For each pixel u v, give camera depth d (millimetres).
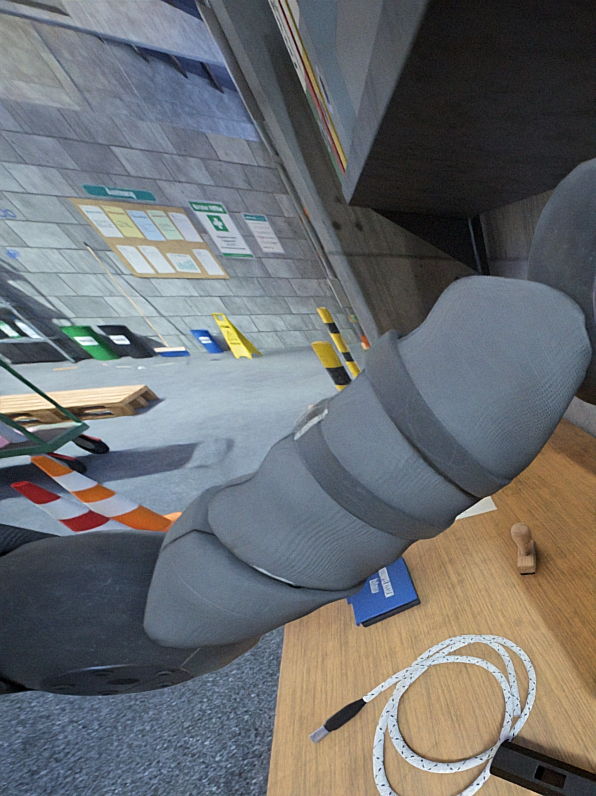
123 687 143
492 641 331
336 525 123
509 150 340
